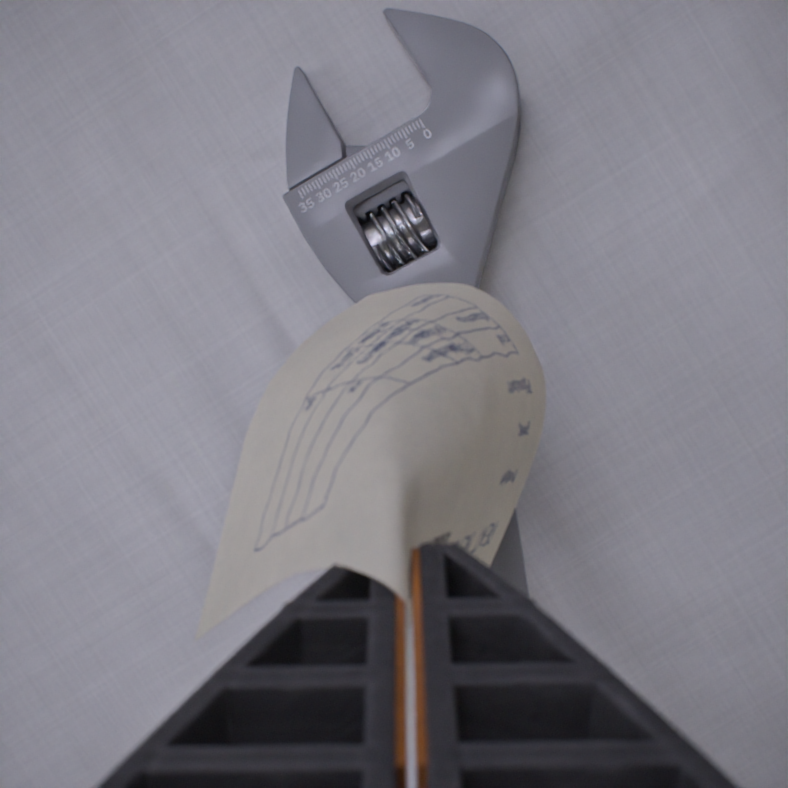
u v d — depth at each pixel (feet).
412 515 0.517
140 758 0.377
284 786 0.375
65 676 0.965
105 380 0.940
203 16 0.909
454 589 0.497
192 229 0.925
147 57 0.914
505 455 0.671
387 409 0.565
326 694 0.414
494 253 0.918
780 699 0.944
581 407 0.927
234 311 0.930
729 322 0.917
